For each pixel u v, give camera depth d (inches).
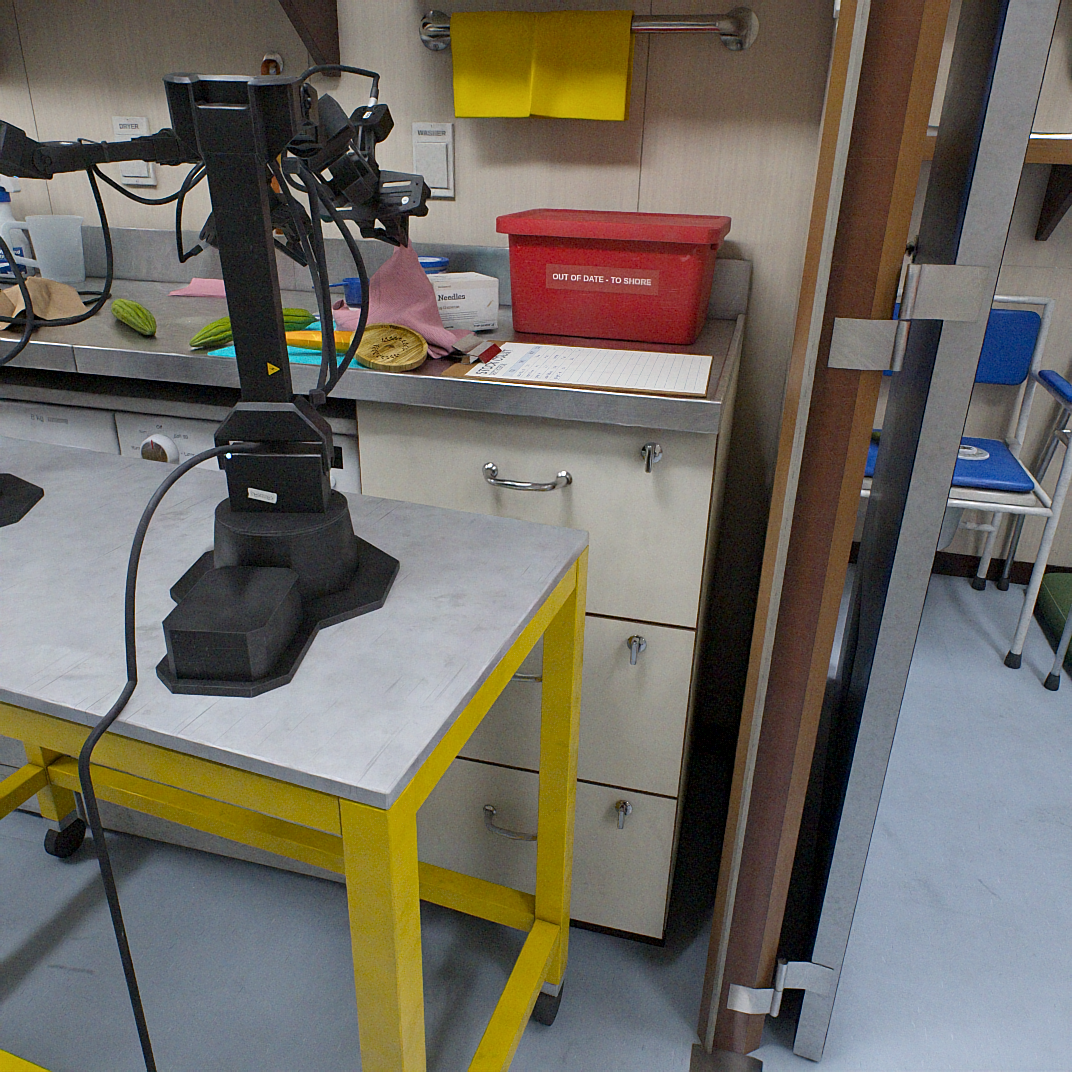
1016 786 71.52
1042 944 57.21
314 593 32.42
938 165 56.10
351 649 30.07
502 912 48.86
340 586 33.12
